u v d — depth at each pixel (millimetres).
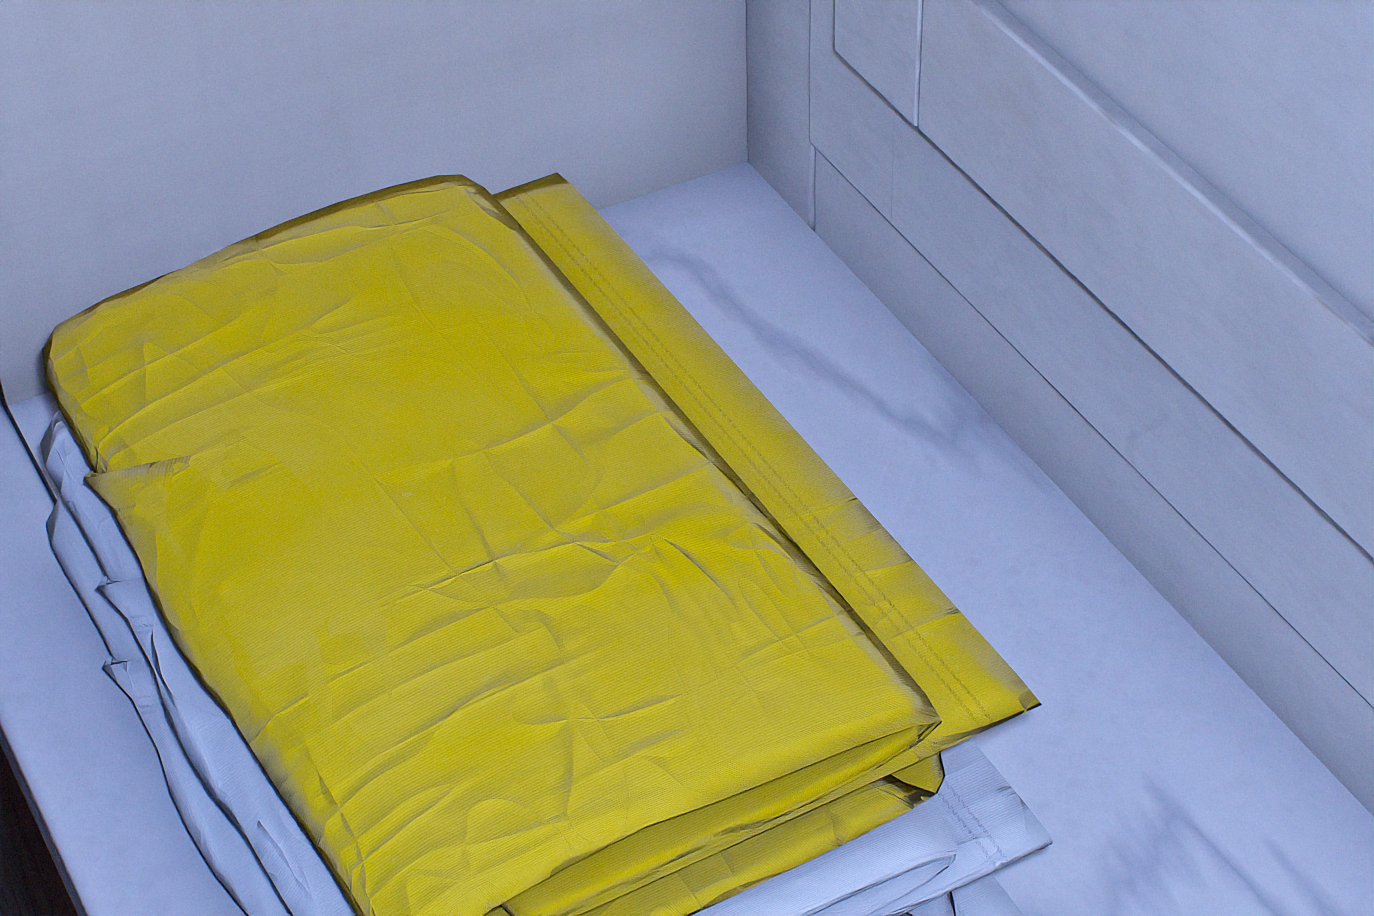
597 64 935
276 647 675
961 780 695
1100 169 725
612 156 963
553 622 670
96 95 846
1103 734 777
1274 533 741
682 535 694
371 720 652
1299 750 771
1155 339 729
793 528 717
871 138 886
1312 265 660
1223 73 667
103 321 775
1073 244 752
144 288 783
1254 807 755
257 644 677
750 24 952
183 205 887
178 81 858
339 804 639
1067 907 730
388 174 920
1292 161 653
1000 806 689
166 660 729
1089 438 827
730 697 649
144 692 768
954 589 823
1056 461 852
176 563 704
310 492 711
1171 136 698
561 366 748
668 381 765
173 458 729
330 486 712
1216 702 785
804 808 645
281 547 697
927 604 694
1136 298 731
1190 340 713
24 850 1522
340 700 658
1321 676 752
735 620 670
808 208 960
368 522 701
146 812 764
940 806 689
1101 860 742
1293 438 684
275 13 860
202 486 719
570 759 637
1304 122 644
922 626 689
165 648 732
